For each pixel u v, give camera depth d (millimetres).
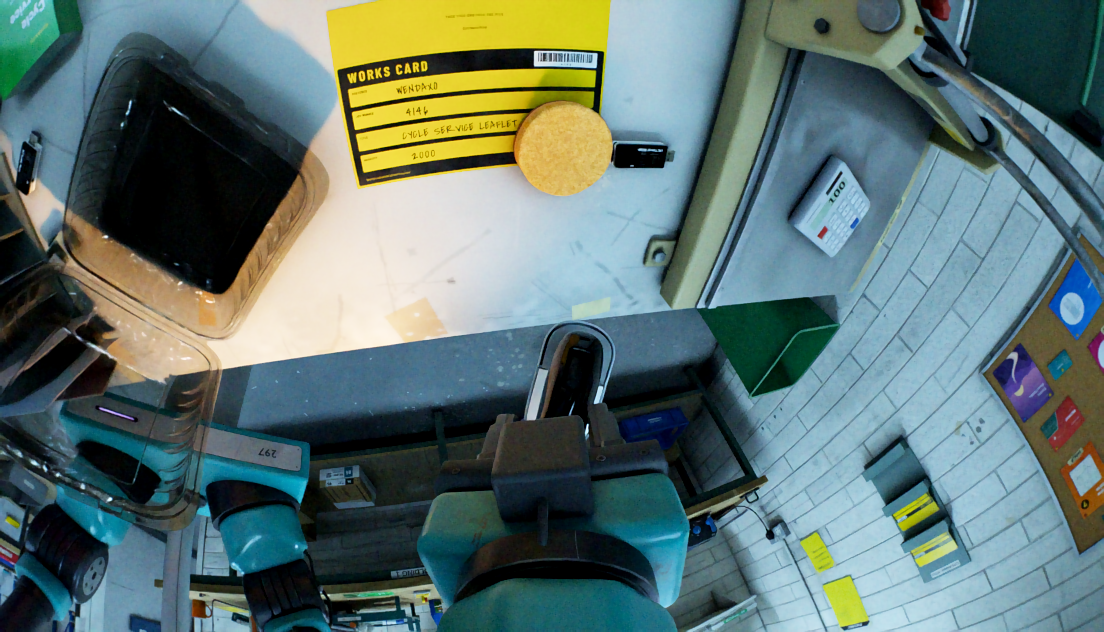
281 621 389
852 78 236
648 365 2084
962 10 139
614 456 148
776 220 362
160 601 1833
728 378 2074
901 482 990
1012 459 526
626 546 105
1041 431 421
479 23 207
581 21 220
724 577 1957
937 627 653
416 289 369
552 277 406
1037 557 332
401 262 341
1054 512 315
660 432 2258
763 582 1767
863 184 349
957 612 589
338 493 1618
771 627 1643
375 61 207
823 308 1370
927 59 119
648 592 99
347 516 2055
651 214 376
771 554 1726
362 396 1640
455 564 113
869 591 1052
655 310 492
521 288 406
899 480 1000
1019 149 381
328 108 221
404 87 229
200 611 1082
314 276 321
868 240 438
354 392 1606
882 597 974
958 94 143
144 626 1466
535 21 214
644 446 151
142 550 1877
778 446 1707
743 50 234
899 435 1019
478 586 99
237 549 436
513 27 215
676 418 2028
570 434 130
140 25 103
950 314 784
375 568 1862
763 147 288
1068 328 328
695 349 2107
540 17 213
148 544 1987
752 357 1429
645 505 118
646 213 374
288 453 542
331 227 293
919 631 731
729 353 1574
